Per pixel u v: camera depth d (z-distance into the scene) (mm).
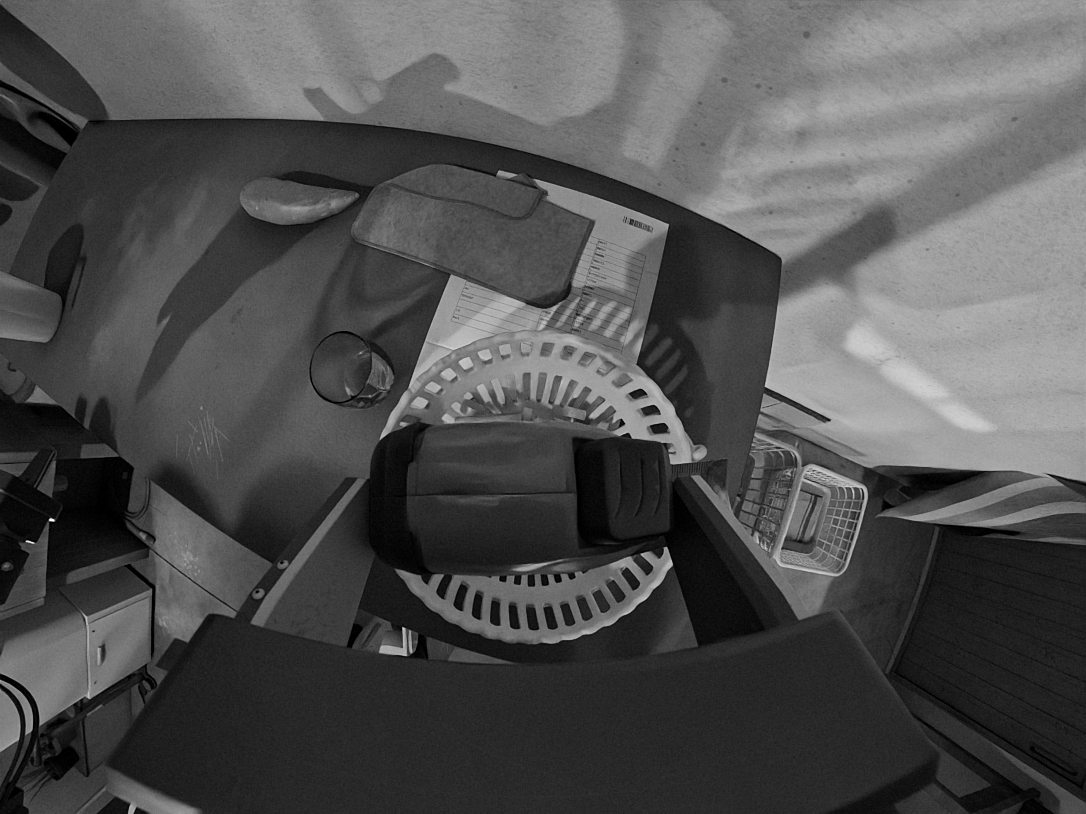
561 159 383
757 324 380
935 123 137
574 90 272
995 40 75
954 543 1132
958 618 956
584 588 300
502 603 289
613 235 377
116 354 333
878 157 191
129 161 356
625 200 383
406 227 364
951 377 396
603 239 376
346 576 77
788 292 456
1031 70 73
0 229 467
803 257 369
